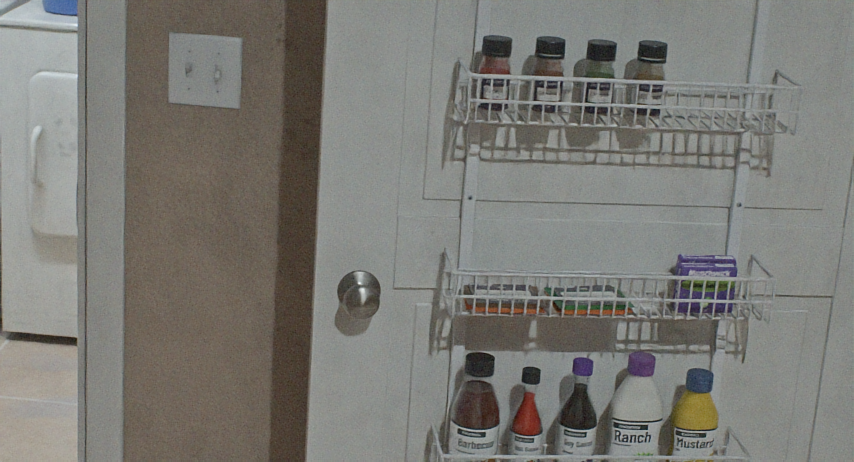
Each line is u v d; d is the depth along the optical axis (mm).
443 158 2307
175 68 2527
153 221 2613
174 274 2637
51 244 4408
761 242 2404
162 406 2711
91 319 2658
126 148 2580
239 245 2612
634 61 2296
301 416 2693
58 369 4348
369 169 2296
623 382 2378
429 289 2371
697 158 2353
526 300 2259
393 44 2243
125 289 2653
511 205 2346
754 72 2307
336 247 2326
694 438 2392
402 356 2399
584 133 2321
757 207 2389
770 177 2376
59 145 4289
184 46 2515
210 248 2618
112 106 2545
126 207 2610
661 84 2183
